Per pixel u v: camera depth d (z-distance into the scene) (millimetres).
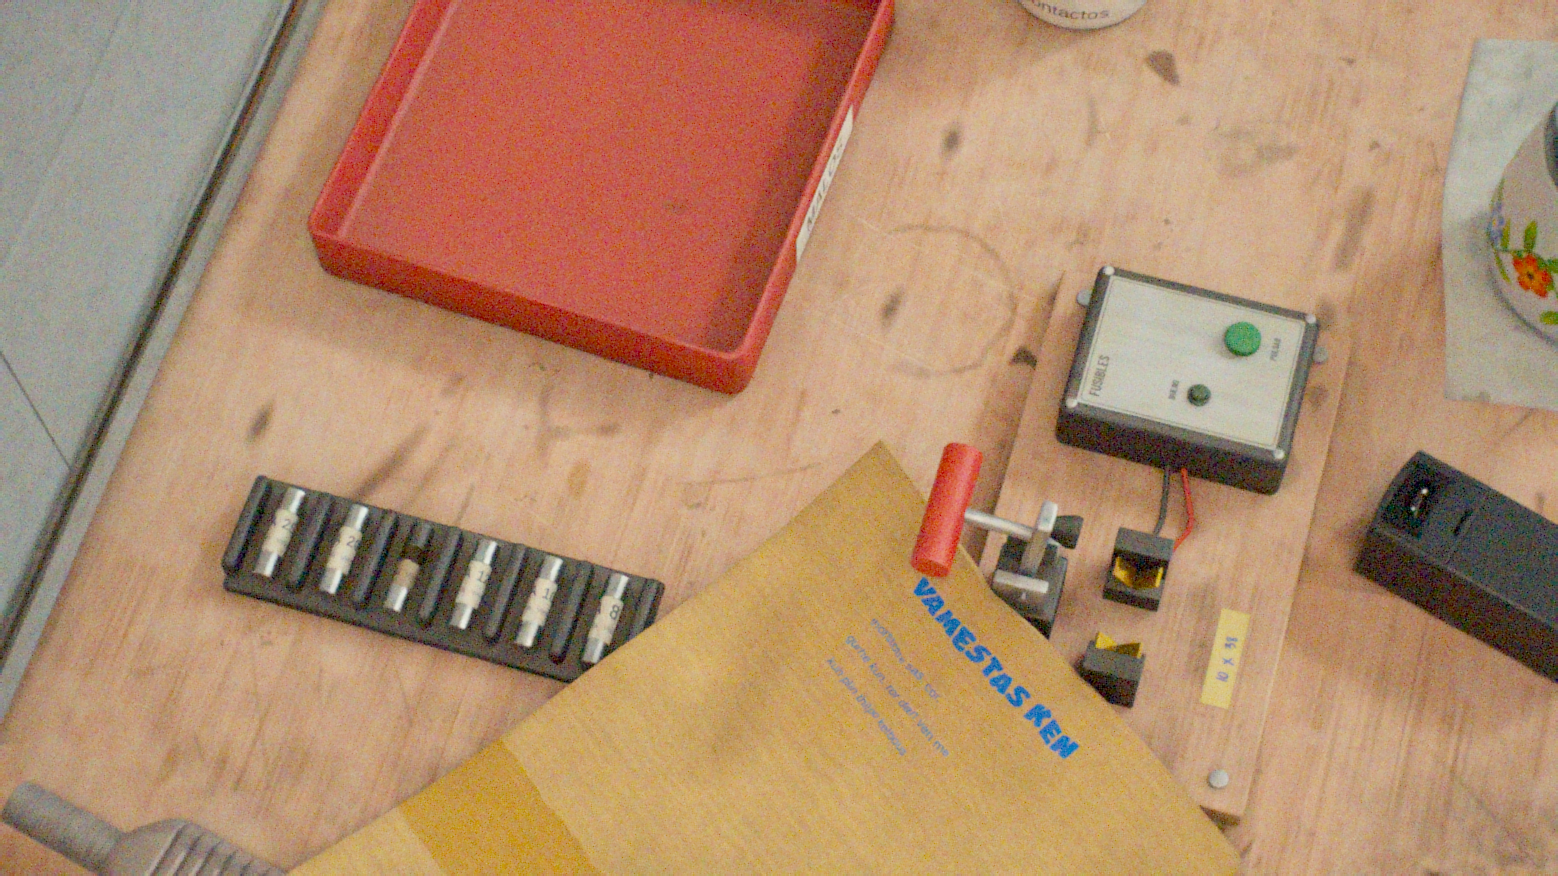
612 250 1133
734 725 1035
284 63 1174
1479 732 1034
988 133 1158
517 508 1086
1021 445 1079
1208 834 1007
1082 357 1062
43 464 1066
